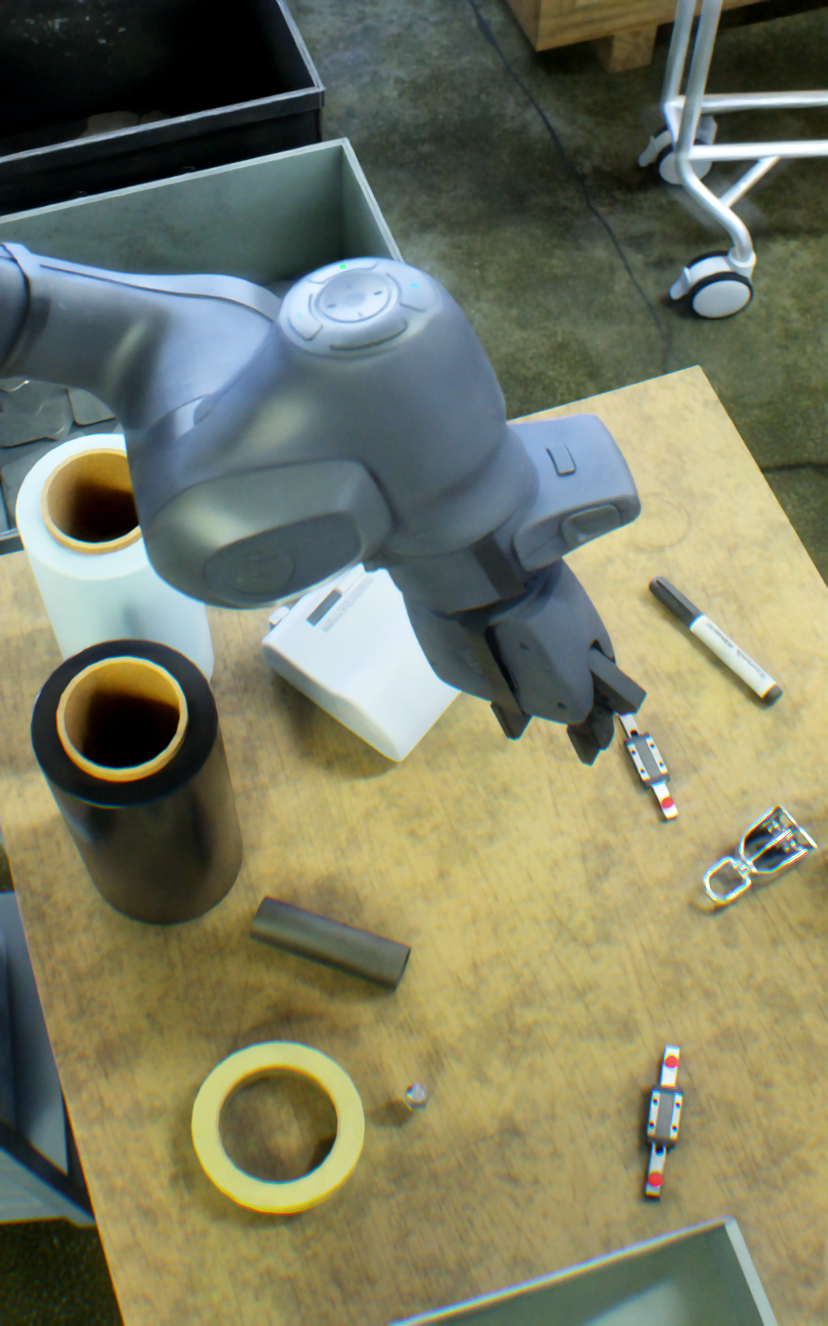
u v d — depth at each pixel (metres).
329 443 0.662
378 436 0.662
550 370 2.388
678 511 1.231
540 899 1.001
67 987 0.951
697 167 2.630
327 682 1.066
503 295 2.497
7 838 1.028
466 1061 0.919
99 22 2.296
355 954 0.946
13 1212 1.400
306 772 1.071
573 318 2.462
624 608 1.168
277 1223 0.841
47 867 1.014
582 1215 0.843
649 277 2.523
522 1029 0.934
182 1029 0.933
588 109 2.809
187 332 0.741
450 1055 0.922
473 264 2.544
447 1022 0.938
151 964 0.965
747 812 1.044
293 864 1.020
